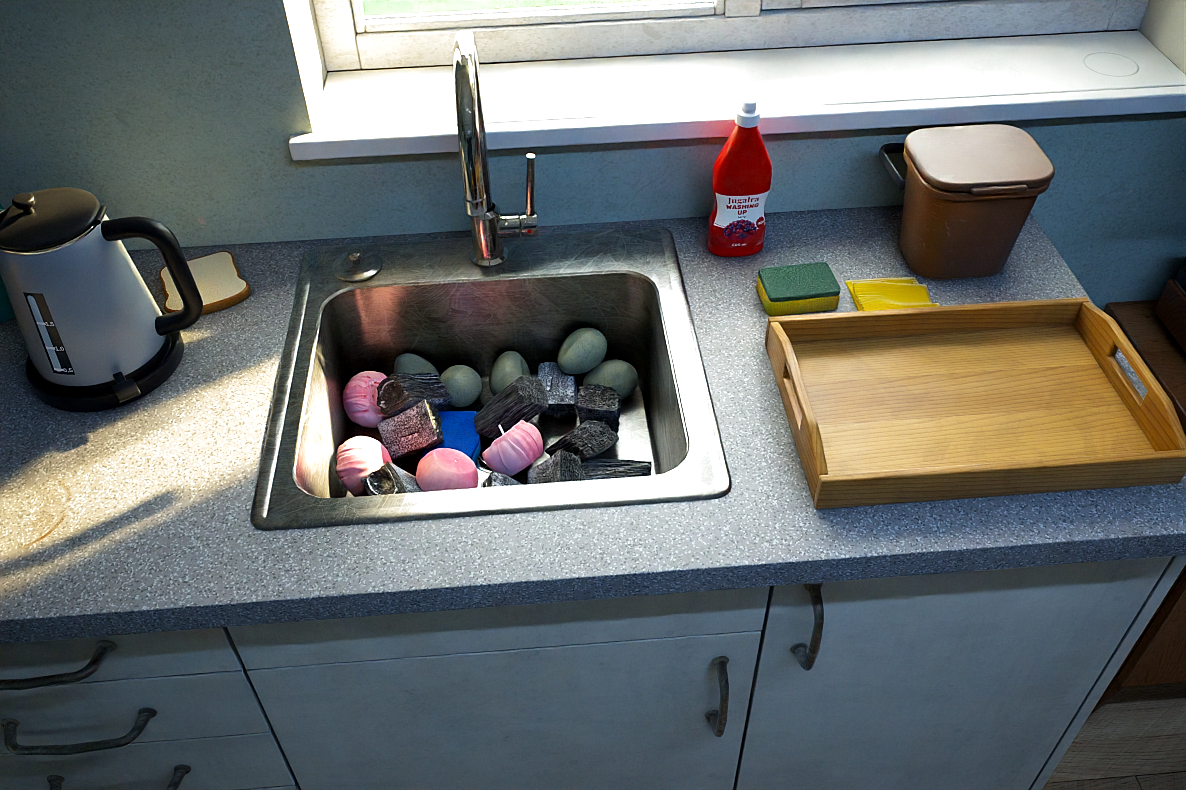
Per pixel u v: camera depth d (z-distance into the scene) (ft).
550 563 3.449
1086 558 3.554
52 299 3.720
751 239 4.593
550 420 4.718
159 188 4.579
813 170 4.779
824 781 4.898
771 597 3.806
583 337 4.649
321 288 4.537
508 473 4.335
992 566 3.544
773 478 3.704
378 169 4.598
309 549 3.509
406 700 4.100
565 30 4.799
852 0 4.848
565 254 4.688
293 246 4.782
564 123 4.463
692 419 3.914
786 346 3.912
